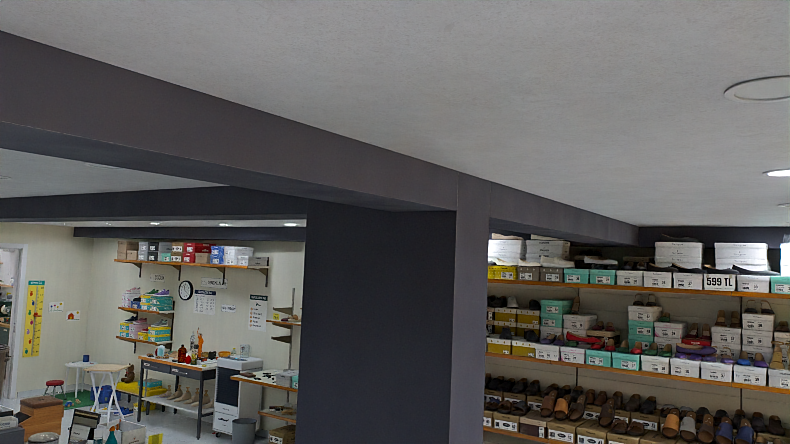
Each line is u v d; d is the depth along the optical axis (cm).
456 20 89.8
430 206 218.6
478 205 245.7
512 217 273.5
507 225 300.7
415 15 88.5
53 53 108.4
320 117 154.1
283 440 641.5
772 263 449.4
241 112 144.0
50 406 676.9
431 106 139.1
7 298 1017.7
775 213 338.4
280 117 154.6
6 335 965.4
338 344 257.0
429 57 106.3
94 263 939.4
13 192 395.1
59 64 109.3
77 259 924.7
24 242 862.7
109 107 117.0
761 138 157.9
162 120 126.5
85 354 932.2
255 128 147.6
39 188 362.4
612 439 437.8
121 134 119.0
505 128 158.1
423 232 238.5
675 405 476.3
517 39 96.3
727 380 400.9
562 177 237.9
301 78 121.6
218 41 102.5
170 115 128.1
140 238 861.5
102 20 95.2
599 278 454.1
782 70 105.7
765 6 81.1
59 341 901.6
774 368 390.1
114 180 306.9
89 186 340.1
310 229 271.0
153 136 124.7
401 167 199.9
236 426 655.5
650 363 429.9
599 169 215.8
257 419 705.9
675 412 447.7
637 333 466.7
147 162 140.0
